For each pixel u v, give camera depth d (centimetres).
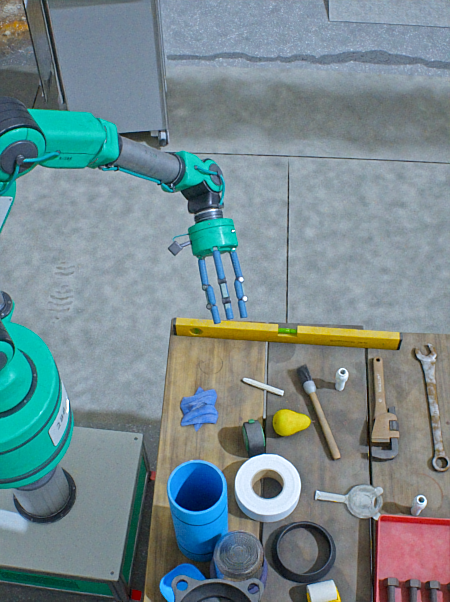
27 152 138.9
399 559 191.6
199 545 181.5
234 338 226.5
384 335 220.8
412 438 209.9
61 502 245.3
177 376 220.8
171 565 192.0
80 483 254.1
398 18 432.3
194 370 221.8
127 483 254.1
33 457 196.1
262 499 195.7
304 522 194.7
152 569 191.4
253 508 194.4
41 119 143.2
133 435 263.4
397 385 218.7
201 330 227.1
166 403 216.3
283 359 223.5
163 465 206.5
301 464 206.4
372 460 206.7
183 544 185.3
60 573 238.5
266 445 209.4
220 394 217.7
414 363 222.4
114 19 320.9
